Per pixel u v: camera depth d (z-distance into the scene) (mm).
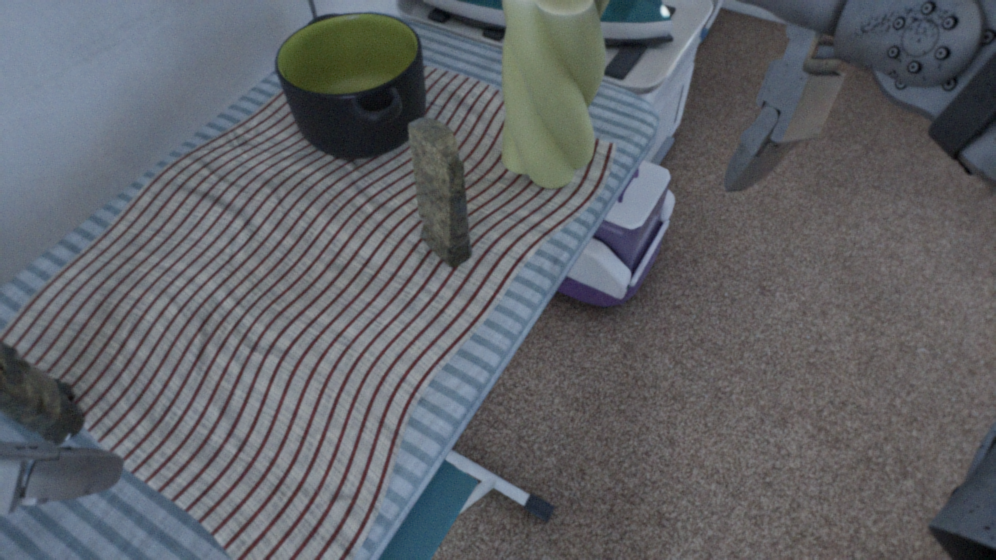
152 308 473
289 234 510
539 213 511
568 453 1308
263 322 458
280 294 474
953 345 1416
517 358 1442
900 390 1359
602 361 1429
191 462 401
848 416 1330
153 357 448
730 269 1563
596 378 1405
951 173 1719
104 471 332
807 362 1407
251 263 494
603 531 1216
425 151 414
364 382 429
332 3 886
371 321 458
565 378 1408
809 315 1477
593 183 528
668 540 1202
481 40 675
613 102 589
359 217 518
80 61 628
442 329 451
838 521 1209
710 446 1305
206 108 776
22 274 500
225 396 428
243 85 810
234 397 427
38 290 486
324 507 381
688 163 1781
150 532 378
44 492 313
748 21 2164
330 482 390
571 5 412
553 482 1275
